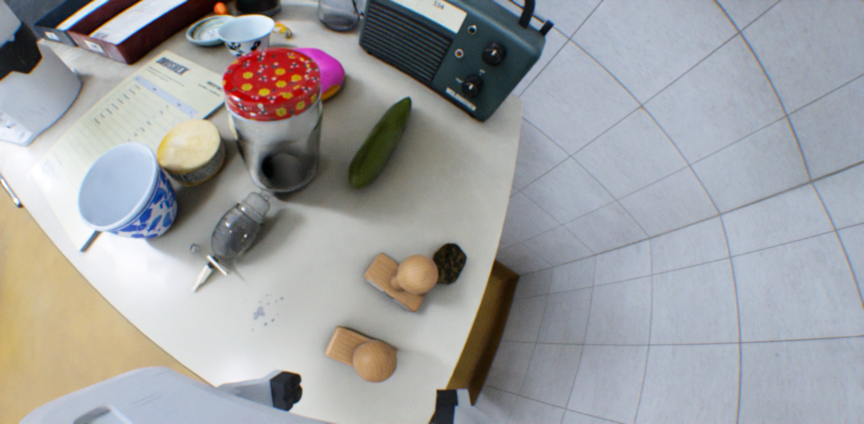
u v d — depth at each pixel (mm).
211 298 225
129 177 211
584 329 566
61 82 232
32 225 839
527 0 180
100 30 299
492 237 285
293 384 123
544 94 385
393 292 233
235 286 232
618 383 383
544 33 217
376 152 253
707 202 271
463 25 229
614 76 266
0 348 637
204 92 284
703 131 204
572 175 493
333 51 346
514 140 345
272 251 246
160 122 263
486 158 321
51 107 233
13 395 595
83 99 268
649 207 396
